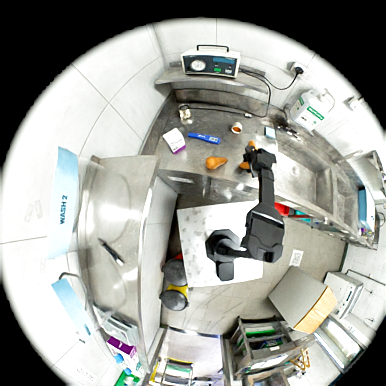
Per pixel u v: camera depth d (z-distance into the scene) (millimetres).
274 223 256
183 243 668
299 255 1419
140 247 272
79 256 247
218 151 568
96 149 234
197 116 558
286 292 1201
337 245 1349
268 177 287
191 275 676
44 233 115
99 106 145
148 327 991
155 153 586
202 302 1538
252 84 229
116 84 130
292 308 931
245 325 1325
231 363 925
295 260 1429
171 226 1417
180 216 660
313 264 1411
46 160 76
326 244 1374
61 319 106
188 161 580
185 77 242
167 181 864
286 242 1427
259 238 228
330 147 412
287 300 1091
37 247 88
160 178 812
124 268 272
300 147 555
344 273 1148
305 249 1411
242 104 491
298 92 202
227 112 545
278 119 497
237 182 576
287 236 1421
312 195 748
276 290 1400
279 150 714
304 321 690
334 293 971
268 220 254
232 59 121
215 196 1091
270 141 544
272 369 637
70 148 138
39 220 96
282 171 757
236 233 649
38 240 93
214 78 238
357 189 473
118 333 251
